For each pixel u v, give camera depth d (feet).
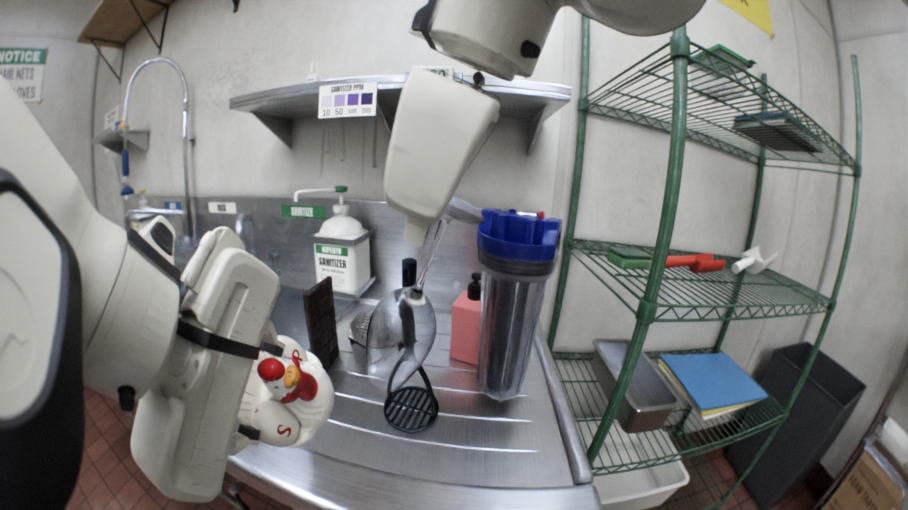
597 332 2.901
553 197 2.583
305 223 2.767
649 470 2.536
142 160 2.860
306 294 1.331
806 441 1.359
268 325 0.710
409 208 0.468
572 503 0.835
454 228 2.651
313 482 0.838
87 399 1.868
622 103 2.287
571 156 2.471
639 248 2.596
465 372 1.722
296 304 2.583
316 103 1.995
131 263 0.257
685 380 2.151
